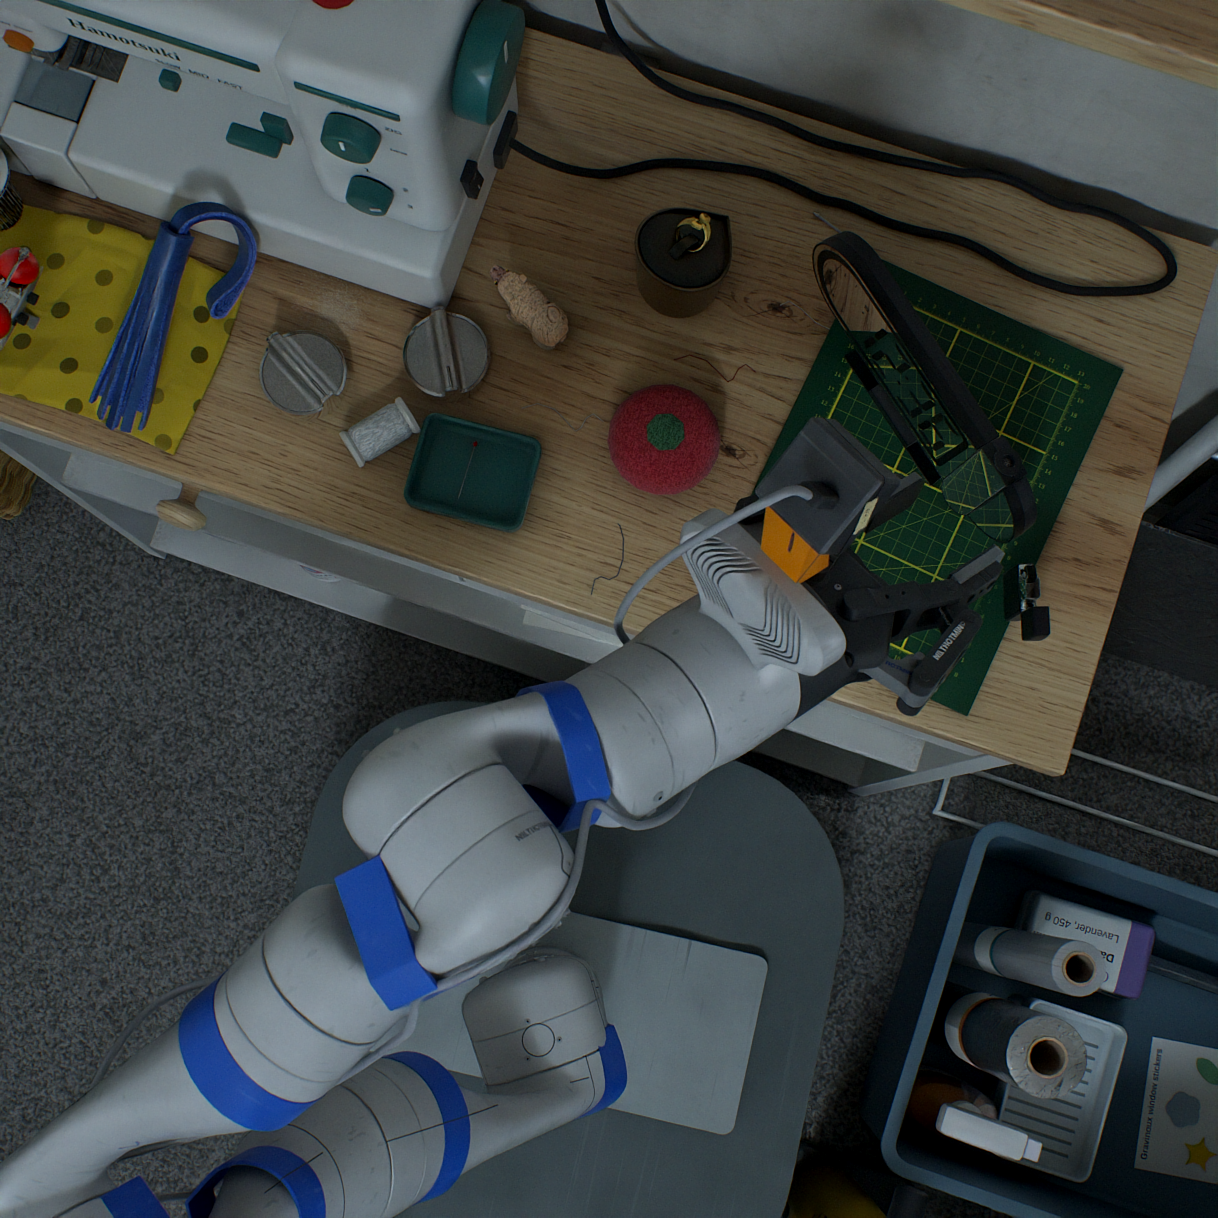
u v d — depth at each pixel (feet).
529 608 4.737
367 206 3.200
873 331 3.385
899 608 2.770
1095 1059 5.563
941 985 5.092
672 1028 4.822
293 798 5.918
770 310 3.607
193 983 2.780
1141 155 3.491
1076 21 2.072
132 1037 5.809
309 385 3.498
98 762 5.935
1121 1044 5.463
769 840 4.926
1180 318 3.604
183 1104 2.512
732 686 2.550
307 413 3.533
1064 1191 5.616
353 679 5.973
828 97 3.696
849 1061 5.798
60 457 4.755
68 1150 2.621
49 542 6.039
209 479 3.558
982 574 2.875
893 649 3.498
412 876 2.339
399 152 3.005
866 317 3.379
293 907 2.476
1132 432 3.571
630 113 3.666
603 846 4.923
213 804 5.915
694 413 3.453
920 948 5.573
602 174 3.618
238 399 3.581
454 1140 3.360
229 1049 2.462
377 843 2.368
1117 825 5.904
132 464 3.606
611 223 3.633
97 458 4.016
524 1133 3.591
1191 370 4.483
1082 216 3.634
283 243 3.475
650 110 3.667
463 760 2.377
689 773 2.542
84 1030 5.812
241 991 2.466
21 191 3.643
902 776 4.900
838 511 2.366
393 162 3.062
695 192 3.642
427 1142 3.290
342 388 3.540
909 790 5.921
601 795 2.439
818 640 2.453
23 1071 5.794
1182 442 5.025
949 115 3.596
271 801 5.916
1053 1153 5.521
